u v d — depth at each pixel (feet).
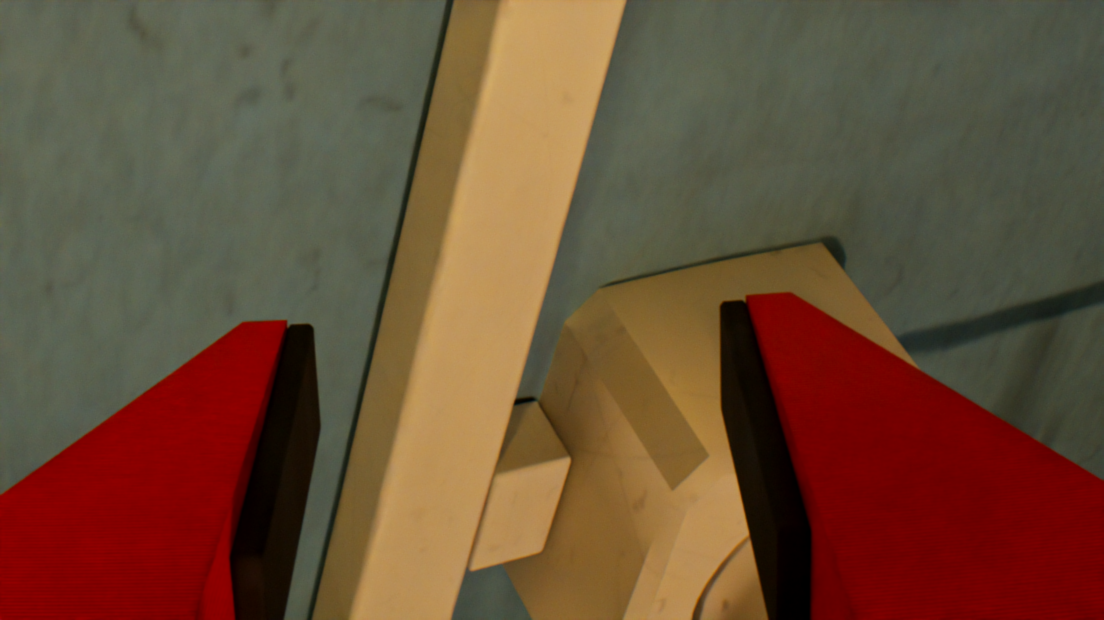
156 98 0.966
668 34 1.103
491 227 1.041
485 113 0.994
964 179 1.316
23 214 0.968
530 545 1.217
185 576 0.333
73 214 0.982
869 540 0.321
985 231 1.364
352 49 1.005
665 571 1.124
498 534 1.195
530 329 1.101
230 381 0.422
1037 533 0.315
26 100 0.932
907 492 0.336
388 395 1.111
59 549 0.347
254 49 0.977
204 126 0.989
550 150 1.030
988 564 0.307
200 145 0.994
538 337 1.196
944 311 1.395
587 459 1.180
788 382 0.392
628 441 1.138
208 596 0.333
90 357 1.039
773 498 0.355
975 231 1.358
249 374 0.425
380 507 1.134
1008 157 1.328
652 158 1.154
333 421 1.153
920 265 1.348
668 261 1.213
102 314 1.027
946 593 0.299
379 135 1.045
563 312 1.194
